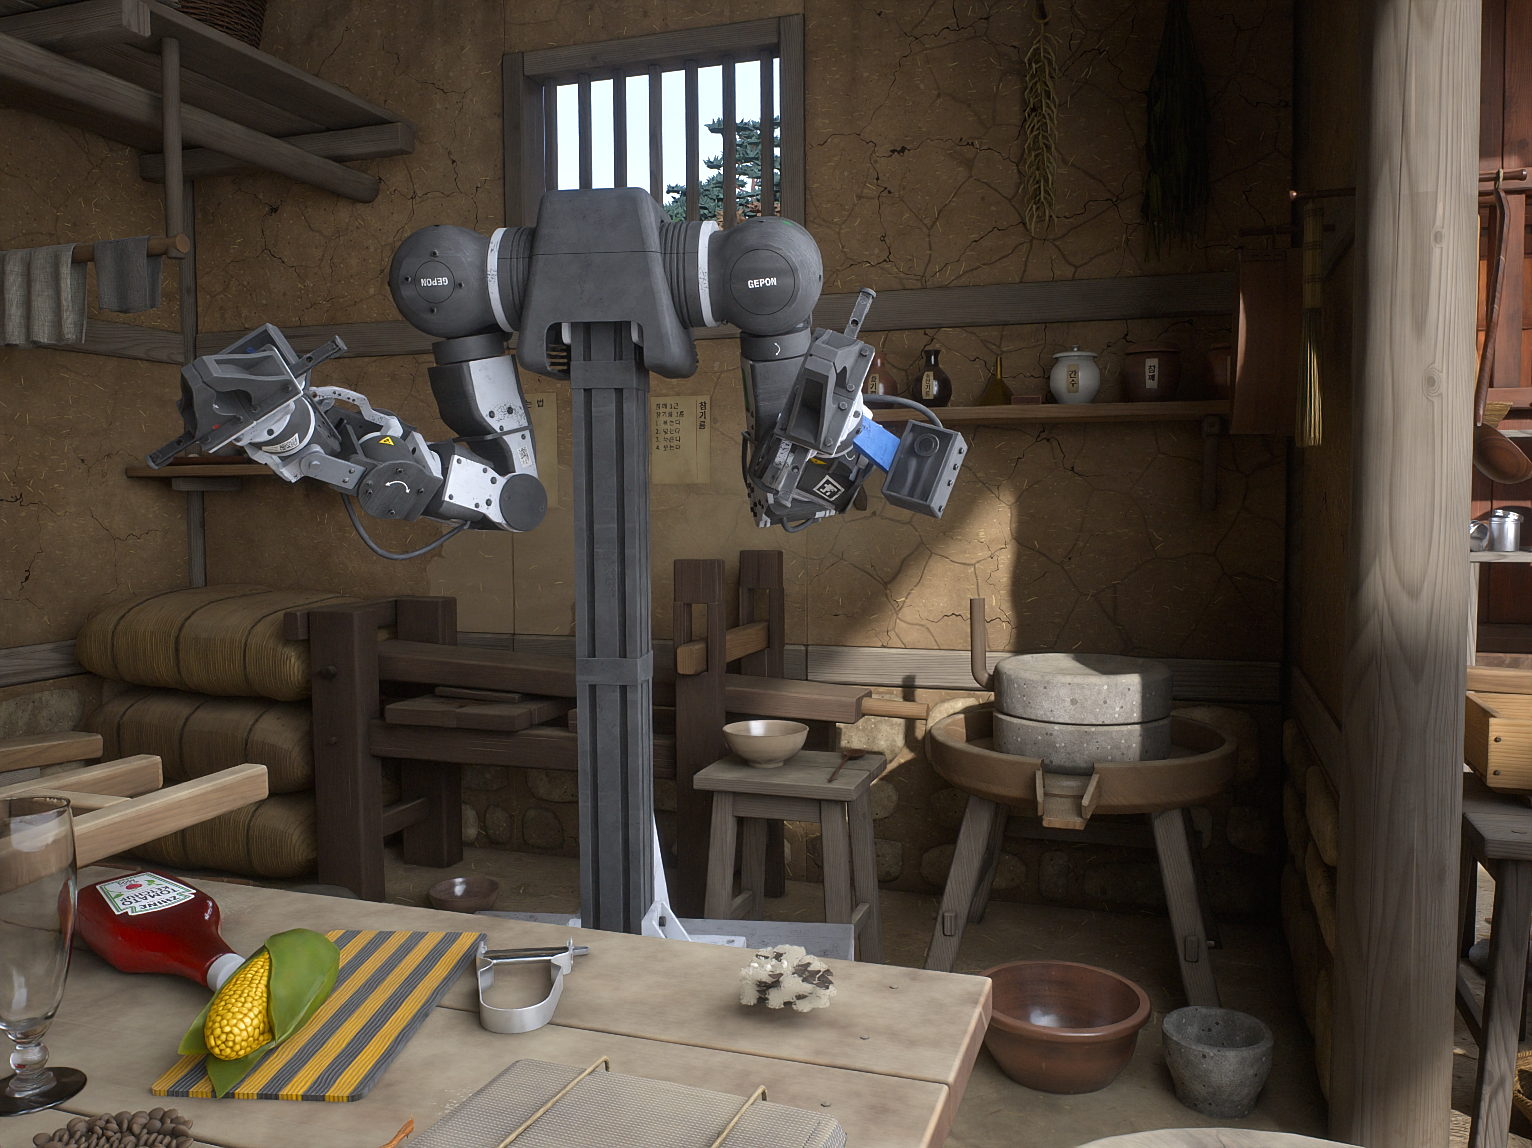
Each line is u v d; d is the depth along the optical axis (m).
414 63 3.226
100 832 0.855
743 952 0.965
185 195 3.492
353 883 2.799
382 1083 0.751
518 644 3.218
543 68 3.091
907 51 2.806
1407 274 1.556
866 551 2.914
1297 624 2.605
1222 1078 1.818
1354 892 1.645
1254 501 2.629
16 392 2.994
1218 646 2.671
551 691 2.742
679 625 2.483
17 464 3.000
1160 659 2.704
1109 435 2.717
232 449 3.361
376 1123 0.703
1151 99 2.552
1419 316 1.551
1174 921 2.110
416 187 3.247
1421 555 1.568
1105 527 2.733
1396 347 1.568
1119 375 2.702
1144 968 2.435
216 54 2.594
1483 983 2.341
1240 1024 1.936
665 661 3.085
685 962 0.945
